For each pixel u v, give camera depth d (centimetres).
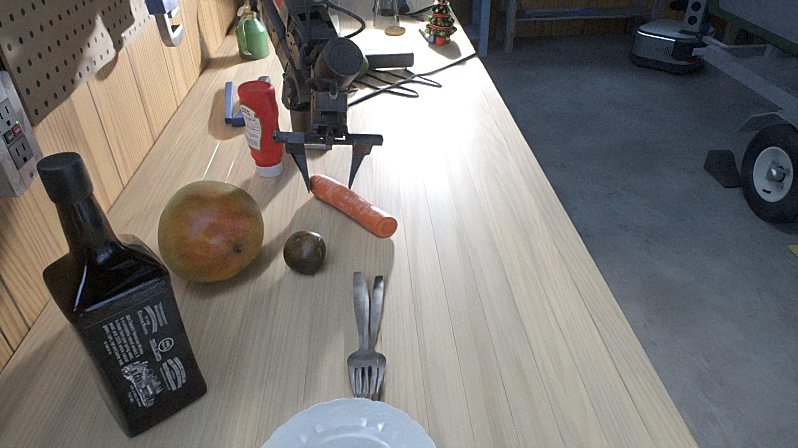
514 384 57.3
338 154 100.2
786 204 220.1
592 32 463.8
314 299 68.5
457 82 128.8
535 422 53.5
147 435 53.1
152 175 95.1
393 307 67.1
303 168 85.0
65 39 71.5
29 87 63.4
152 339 49.5
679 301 196.9
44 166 41.2
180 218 65.1
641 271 210.8
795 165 214.5
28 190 66.5
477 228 80.4
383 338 62.9
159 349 50.5
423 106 117.6
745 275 207.8
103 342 46.3
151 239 79.6
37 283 67.3
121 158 91.6
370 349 60.4
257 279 71.9
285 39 95.4
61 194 41.9
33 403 56.5
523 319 65.0
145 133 101.8
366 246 77.3
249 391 57.2
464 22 452.5
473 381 57.7
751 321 188.2
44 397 57.0
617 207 247.4
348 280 71.4
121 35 87.9
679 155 286.4
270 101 85.5
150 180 93.7
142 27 96.3
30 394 57.4
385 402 55.8
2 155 56.0
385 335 63.3
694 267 212.2
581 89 363.7
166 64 114.2
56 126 73.1
